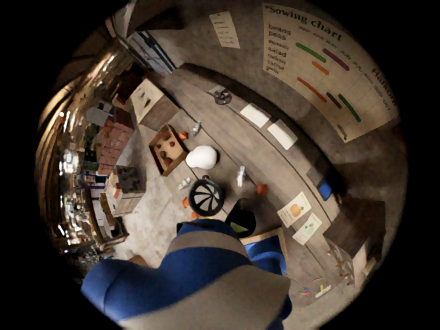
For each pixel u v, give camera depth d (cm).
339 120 15.7
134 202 140.9
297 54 11.9
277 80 25.6
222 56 32.1
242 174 34.4
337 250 15.0
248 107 39.2
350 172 19.9
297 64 14.6
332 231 21.7
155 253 133.9
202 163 33.8
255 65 26.3
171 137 45.9
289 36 8.4
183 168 42.7
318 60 8.8
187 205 37.4
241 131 38.9
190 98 47.1
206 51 33.9
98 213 226.1
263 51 18.4
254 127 38.1
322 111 19.7
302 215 29.8
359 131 10.5
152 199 143.8
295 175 32.4
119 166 127.2
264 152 36.1
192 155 35.5
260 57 21.4
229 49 25.6
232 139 39.3
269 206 33.5
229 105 41.5
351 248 8.5
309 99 21.0
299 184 31.7
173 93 51.3
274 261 20.5
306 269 23.8
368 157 10.0
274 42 12.9
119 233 147.8
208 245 5.9
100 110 97.4
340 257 13.2
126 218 160.6
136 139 172.2
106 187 121.9
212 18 11.9
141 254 143.0
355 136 12.6
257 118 37.8
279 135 35.2
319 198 28.7
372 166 9.0
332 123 18.8
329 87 12.1
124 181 121.0
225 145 39.7
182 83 51.0
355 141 13.4
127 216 159.8
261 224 33.3
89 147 328.4
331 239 19.4
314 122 25.9
